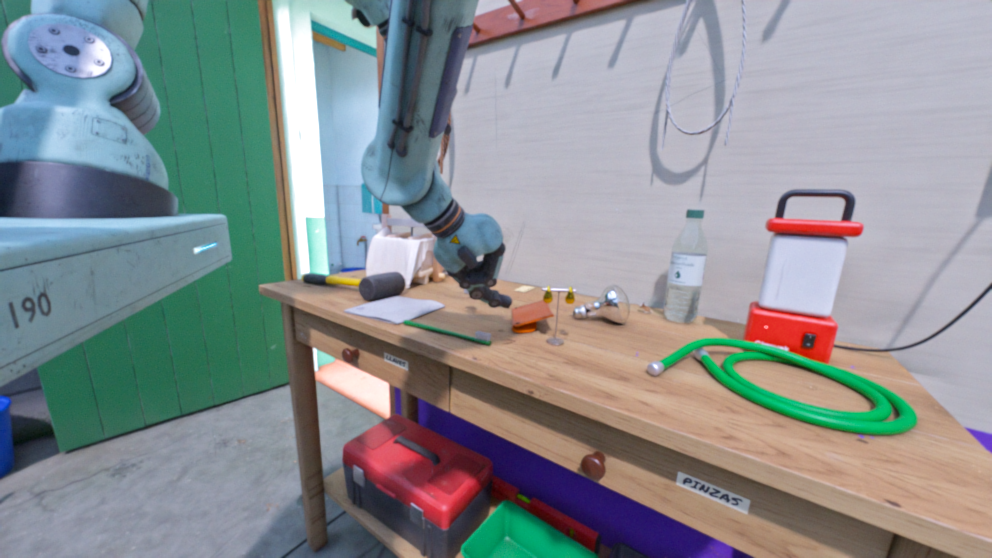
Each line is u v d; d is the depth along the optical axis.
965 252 0.584
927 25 0.569
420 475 0.909
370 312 0.716
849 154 0.642
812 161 0.671
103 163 0.429
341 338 0.803
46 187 0.390
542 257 1.031
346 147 4.039
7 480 1.311
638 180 0.850
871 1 0.598
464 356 0.538
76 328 0.255
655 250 0.854
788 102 0.677
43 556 1.047
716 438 0.365
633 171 0.853
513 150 1.029
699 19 0.734
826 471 0.324
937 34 0.565
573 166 0.935
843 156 0.647
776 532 0.373
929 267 0.609
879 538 0.327
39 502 1.225
